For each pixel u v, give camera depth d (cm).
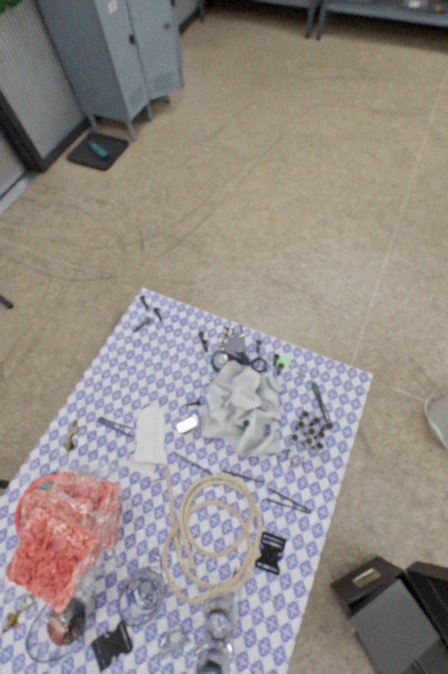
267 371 87.3
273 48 304.6
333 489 74.3
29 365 175.6
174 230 212.4
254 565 68.1
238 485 75.6
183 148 248.1
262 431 77.6
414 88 266.5
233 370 84.1
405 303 180.5
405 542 132.7
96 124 258.1
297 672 117.4
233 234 208.4
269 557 68.4
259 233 207.7
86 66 215.4
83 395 87.0
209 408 80.2
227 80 285.3
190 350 91.1
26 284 199.4
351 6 284.5
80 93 236.2
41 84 218.4
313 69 286.0
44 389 169.2
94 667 63.0
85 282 197.8
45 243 213.1
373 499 139.9
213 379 87.1
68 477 65.2
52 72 221.7
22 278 201.5
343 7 284.4
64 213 224.2
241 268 196.5
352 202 215.3
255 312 182.8
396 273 189.4
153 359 90.5
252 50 305.0
